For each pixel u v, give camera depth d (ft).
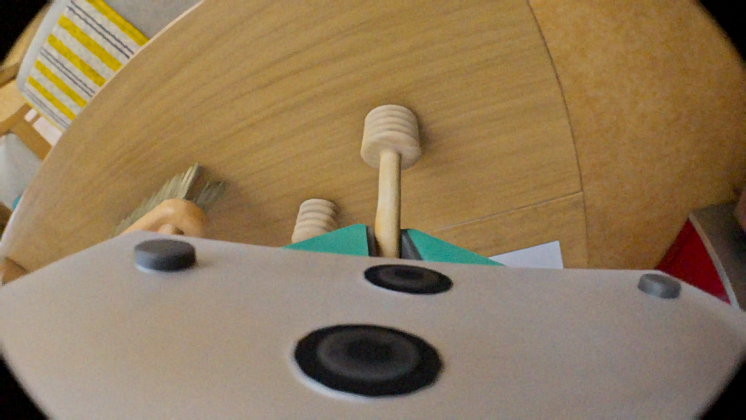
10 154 1.634
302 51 0.376
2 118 2.850
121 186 0.585
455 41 0.358
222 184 0.576
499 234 0.667
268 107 0.446
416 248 0.275
